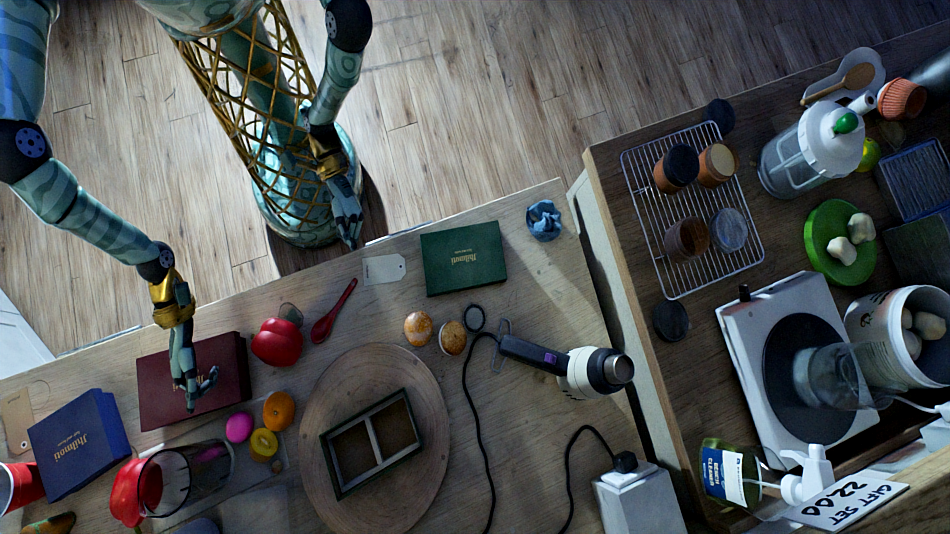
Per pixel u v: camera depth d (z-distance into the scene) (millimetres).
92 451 786
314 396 872
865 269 918
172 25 776
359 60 716
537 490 905
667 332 851
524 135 1894
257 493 855
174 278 703
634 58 2020
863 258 922
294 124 1148
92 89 1750
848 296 922
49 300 1591
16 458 827
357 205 852
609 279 976
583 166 1893
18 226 1628
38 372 857
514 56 1962
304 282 938
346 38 671
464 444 908
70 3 1809
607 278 984
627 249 894
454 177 1827
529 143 1889
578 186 1026
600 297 1038
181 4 707
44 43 608
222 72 1816
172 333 753
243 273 1674
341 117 1829
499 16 1993
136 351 881
